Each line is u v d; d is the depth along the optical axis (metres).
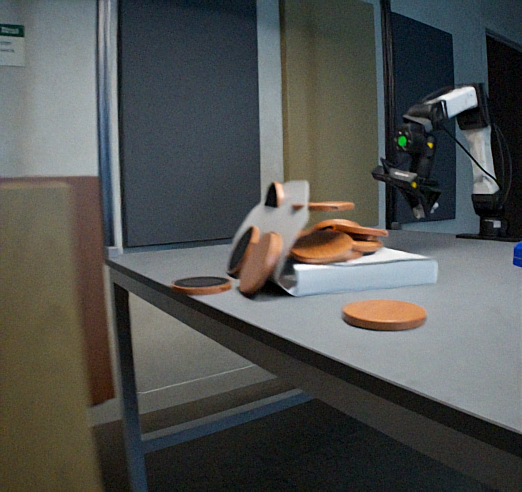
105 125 1.064
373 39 2.214
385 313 0.509
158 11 1.597
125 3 1.527
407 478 1.273
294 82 1.964
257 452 1.469
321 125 2.069
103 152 1.062
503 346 0.409
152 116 1.631
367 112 2.226
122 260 1.038
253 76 1.848
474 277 0.742
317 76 2.032
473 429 0.286
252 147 1.877
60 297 0.323
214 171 1.791
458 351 0.406
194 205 1.757
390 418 0.365
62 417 0.328
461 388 0.327
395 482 1.259
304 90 1.998
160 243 1.695
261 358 0.533
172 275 0.839
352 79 2.153
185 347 1.843
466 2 2.749
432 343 0.432
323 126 2.076
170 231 1.713
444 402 0.308
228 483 1.297
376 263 0.684
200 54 1.709
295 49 1.952
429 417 0.319
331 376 0.428
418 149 1.013
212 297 0.659
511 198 3.347
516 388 0.318
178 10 1.640
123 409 1.132
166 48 1.631
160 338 1.779
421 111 1.034
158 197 1.674
